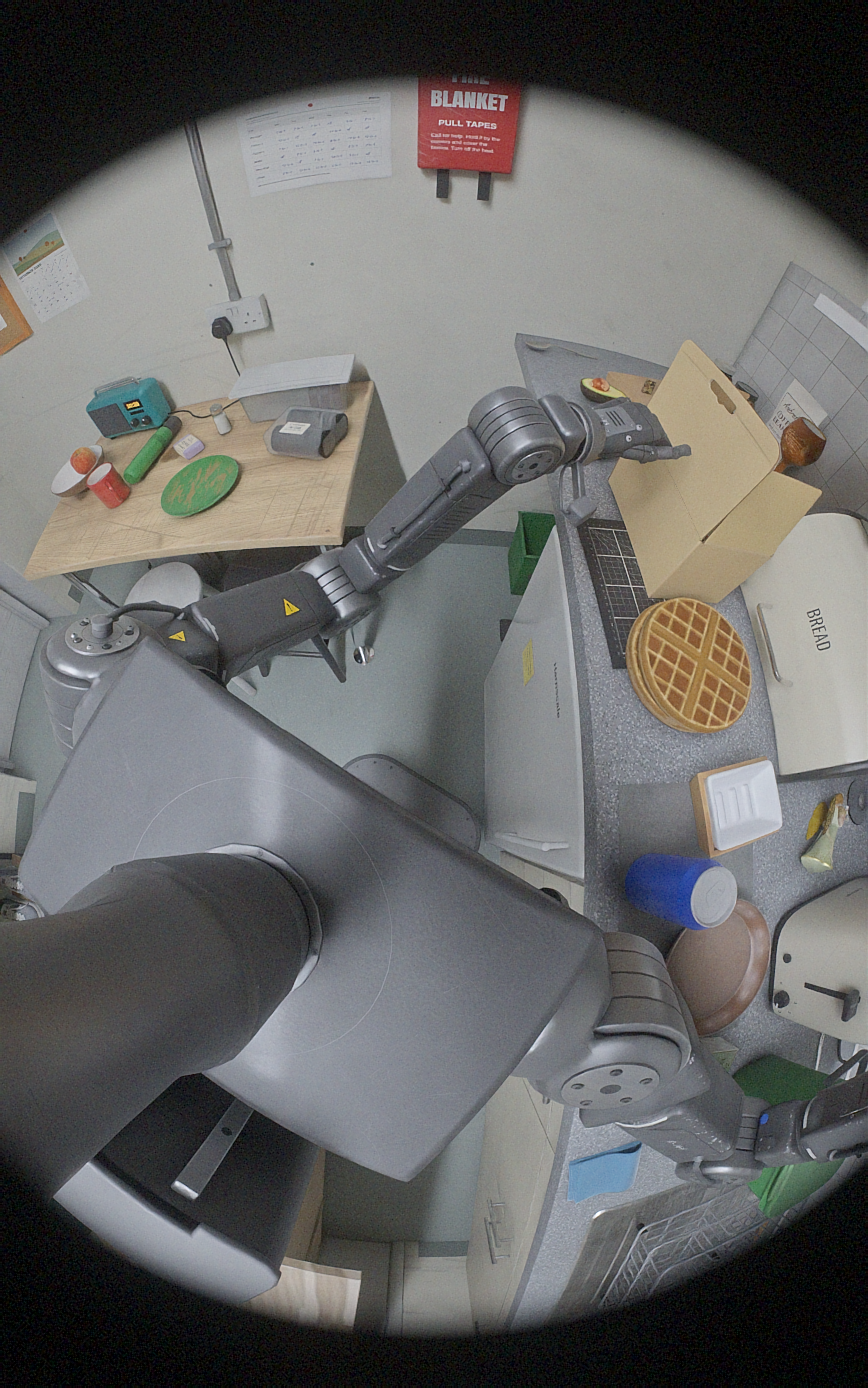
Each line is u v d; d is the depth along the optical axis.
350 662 1.419
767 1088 0.232
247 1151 0.100
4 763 1.190
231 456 0.767
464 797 1.295
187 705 0.163
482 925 0.141
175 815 0.149
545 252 0.482
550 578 0.617
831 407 0.392
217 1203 0.062
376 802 0.155
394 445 1.092
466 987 0.133
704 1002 0.329
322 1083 0.118
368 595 0.462
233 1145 0.099
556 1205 0.244
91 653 0.197
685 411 0.325
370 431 1.036
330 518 0.706
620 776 0.415
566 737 0.536
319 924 0.138
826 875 0.373
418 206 0.395
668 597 0.472
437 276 0.568
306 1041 0.124
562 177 0.293
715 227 0.292
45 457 0.862
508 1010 0.130
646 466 0.427
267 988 0.085
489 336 0.721
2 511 0.906
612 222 0.372
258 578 1.007
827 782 0.412
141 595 0.994
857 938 0.227
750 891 0.372
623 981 0.172
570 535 0.506
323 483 0.734
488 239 0.468
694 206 0.264
